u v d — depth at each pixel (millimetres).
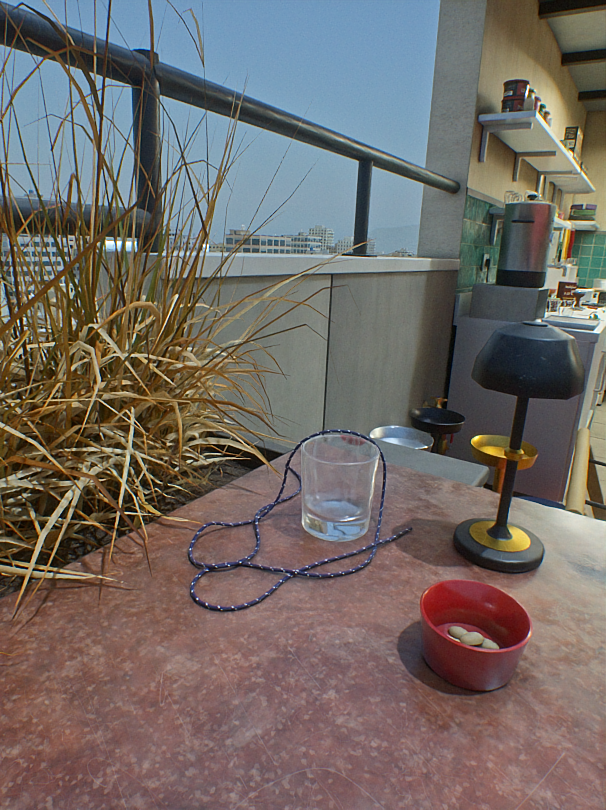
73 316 711
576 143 3335
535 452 1557
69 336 656
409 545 534
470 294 2446
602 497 1120
